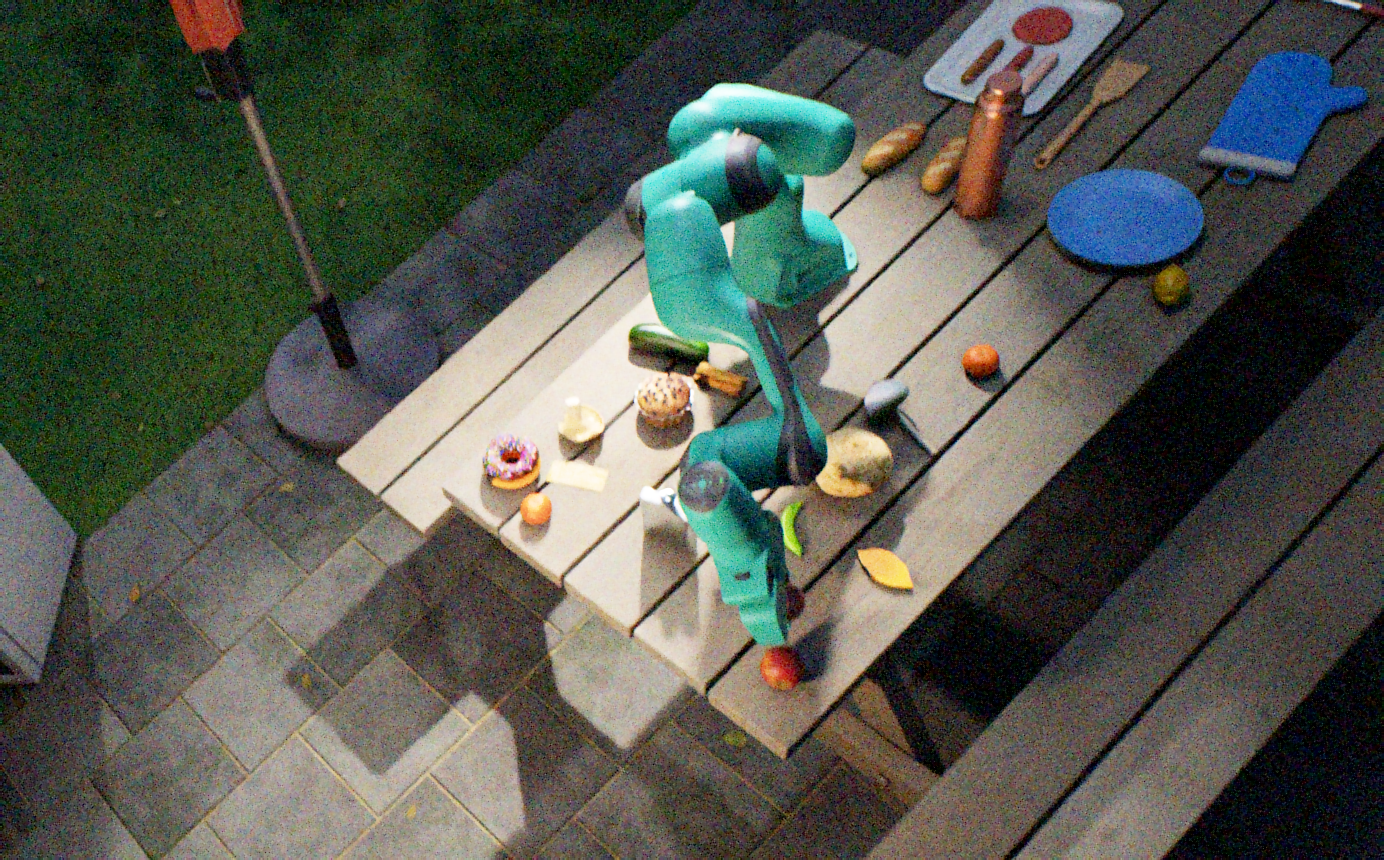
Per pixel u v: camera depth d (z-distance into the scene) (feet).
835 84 9.100
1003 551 8.313
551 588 9.230
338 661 9.473
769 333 5.172
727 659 5.998
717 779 8.099
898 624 5.829
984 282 6.694
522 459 6.829
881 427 6.406
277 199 9.091
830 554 6.121
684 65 11.795
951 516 6.031
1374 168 8.964
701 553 6.345
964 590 8.255
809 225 6.828
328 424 10.469
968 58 7.542
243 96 8.255
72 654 10.307
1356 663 7.294
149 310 12.259
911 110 7.482
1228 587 6.374
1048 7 7.504
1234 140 6.580
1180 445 8.320
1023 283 6.599
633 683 8.631
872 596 5.941
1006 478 6.047
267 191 12.700
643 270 8.726
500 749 8.678
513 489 6.917
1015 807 6.135
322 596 9.839
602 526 6.611
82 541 10.975
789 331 6.903
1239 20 7.078
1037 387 6.253
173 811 9.223
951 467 6.168
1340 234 6.955
